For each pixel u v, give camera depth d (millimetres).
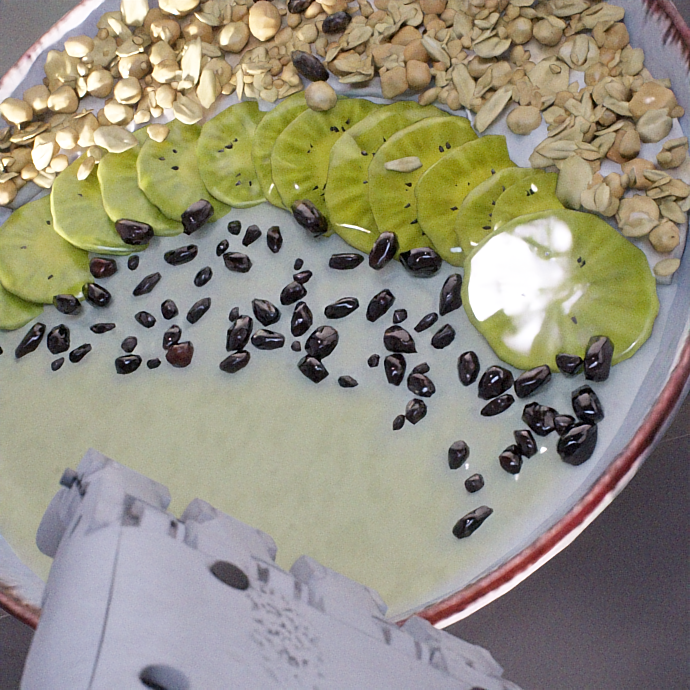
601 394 448
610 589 455
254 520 462
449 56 499
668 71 476
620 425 445
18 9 612
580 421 445
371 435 462
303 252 493
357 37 510
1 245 521
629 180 458
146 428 485
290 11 523
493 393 454
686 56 468
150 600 251
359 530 452
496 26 499
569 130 471
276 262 495
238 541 312
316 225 486
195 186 512
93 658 239
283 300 486
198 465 474
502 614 461
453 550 440
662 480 463
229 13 529
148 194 511
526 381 447
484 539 438
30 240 521
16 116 532
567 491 439
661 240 447
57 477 488
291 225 499
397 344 467
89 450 330
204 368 488
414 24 505
